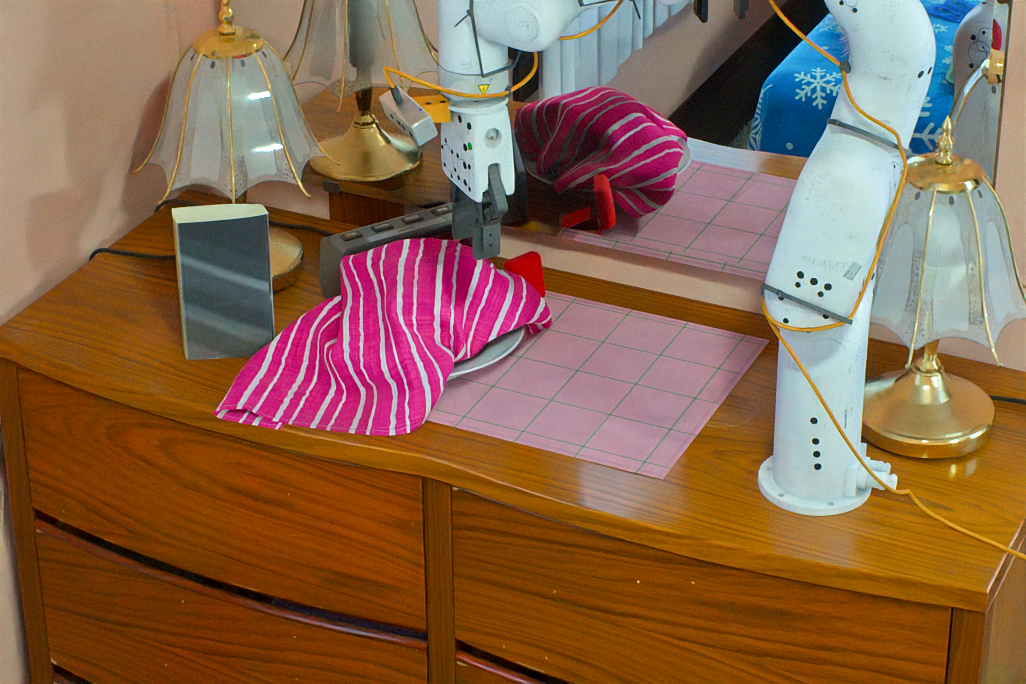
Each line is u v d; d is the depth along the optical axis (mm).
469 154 2525
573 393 2780
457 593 2734
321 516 2761
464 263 2791
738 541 2507
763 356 2856
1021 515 2546
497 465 2645
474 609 2728
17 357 2909
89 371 2841
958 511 2554
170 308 2979
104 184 3144
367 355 2754
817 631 2516
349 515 2745
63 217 3072
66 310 2977
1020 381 2797
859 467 2557
